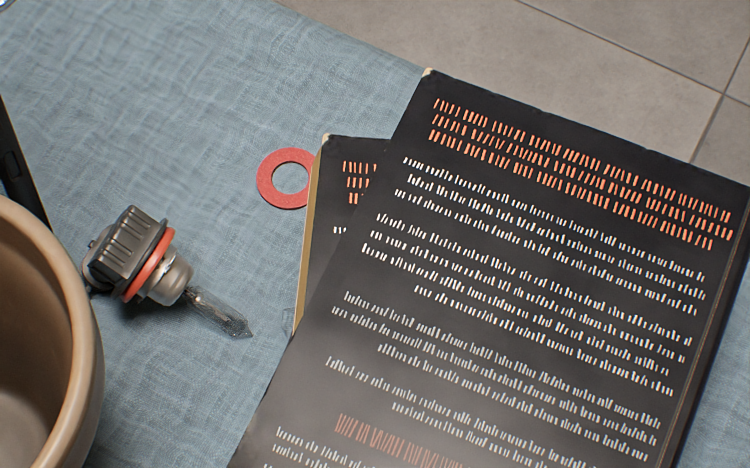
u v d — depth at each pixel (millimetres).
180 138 528
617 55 1405
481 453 385
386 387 393
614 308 406
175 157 525
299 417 389
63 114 532
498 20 1421
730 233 417
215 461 476
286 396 392
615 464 384
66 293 395
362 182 447
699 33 1417
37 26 549
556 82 1392
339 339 400
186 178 521
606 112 1378
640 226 418
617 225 418
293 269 506
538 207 420
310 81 536
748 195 424
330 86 535
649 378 396
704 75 1396
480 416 390
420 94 437
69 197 518
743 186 425
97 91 536
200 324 498
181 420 483
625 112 1378
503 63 1401
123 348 494
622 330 402
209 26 546
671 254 414
